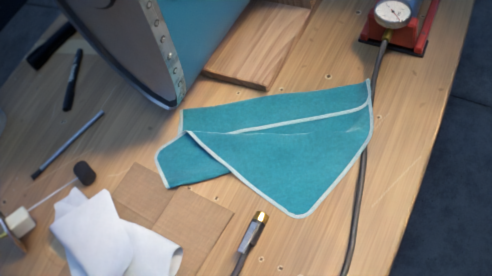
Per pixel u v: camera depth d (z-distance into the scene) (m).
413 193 0.550
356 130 0.588
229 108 0.637
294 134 0.602
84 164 0.603
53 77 0.734
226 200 0.575
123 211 0.579
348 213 0.548
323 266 0.519
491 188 1.454
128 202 0.584
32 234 0.582
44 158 0.646
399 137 0.591
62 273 0.543
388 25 0.603
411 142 0.585
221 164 0.596
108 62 0.550
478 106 1.617
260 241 0.543
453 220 1.417
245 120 0.629
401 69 0.646
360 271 0.511
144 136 0.641
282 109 0.631
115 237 0.528
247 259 0.533
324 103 0.628
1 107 0.719
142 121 0.655
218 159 0.599
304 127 0.614
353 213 0.540
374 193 0.556
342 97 0.628
